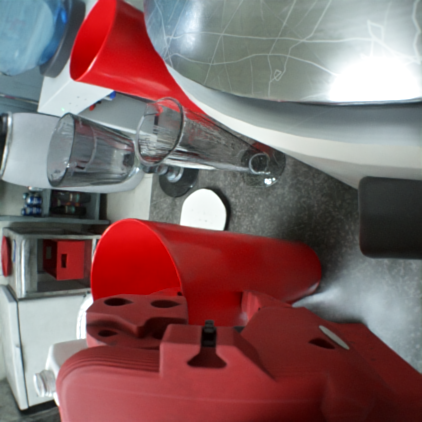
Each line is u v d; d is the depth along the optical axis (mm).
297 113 77
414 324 176
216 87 80
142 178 2003
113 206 2284
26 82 1647
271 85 66
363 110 64
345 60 51
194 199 324
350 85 53
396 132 59
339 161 78
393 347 185
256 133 92
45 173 1498
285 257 183
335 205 222
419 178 73
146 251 180
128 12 171
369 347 54
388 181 83
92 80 201
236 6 64
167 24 92
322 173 229
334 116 69
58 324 1810
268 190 266
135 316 51
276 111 82
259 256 159
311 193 237
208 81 82
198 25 78
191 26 81
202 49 80
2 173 1374
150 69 207
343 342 50
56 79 588
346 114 67
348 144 68
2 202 1973
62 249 1857
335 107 69
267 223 267
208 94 102
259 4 59
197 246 127
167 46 95
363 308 203
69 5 521
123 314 52
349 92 53
